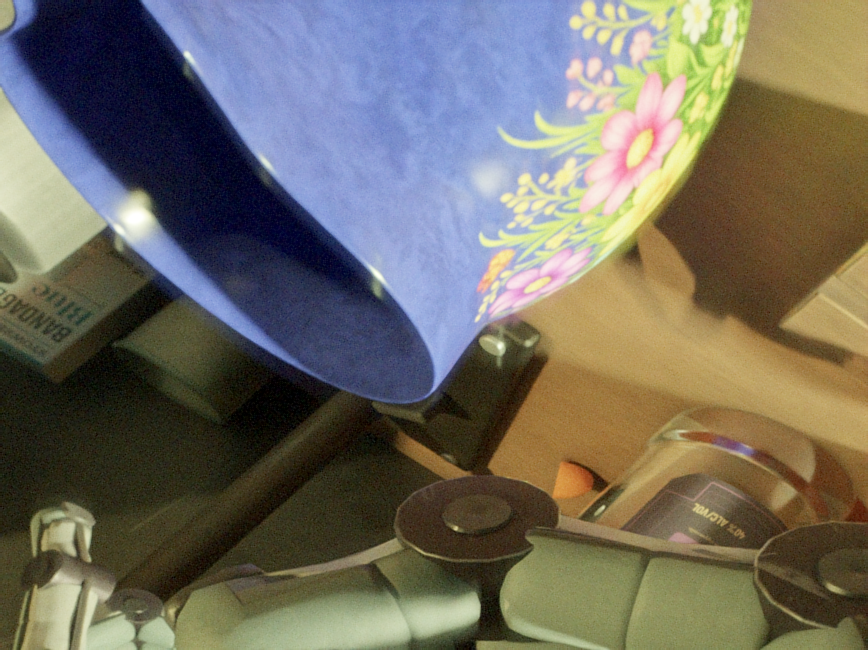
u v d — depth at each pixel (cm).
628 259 27.7
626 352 33.1
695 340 29.9
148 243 19.2
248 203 19.8
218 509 47.7
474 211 14.2
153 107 17.2
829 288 20.0
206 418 58.0
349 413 49.1
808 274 23.9
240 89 10.9
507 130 13.4
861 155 19.6
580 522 7.7
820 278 23.8
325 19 11.9
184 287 20.0
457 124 13.1
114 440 60.4
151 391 61.0
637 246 26.9
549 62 13.1
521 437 47.5
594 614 7.1
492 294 16.1
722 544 30.9
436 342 15.2
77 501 59.7
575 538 7.1
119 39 15.4
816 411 29.8
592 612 7.1
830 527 7.1
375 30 12.2
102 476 60.1
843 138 19.4
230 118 10.9
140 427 60.7
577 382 37.7
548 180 14.4
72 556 23.7
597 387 37.1
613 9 13.2
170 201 18.8
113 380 60.6
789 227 22.7
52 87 15.4
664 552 7.0
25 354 52.9
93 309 53.7
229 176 19.4
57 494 59.6
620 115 14.3
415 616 7.3
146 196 18.5
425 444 54.7
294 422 62.4
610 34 13.4
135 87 16.6
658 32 13.9
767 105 19.7
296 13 11.6
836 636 6.2
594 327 32.7
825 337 21.6
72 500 59.7
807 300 20.7
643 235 26.2
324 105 12.2
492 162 13.7
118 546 60.0
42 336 53.1
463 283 14.9
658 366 32.8
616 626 7.1
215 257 19.9
